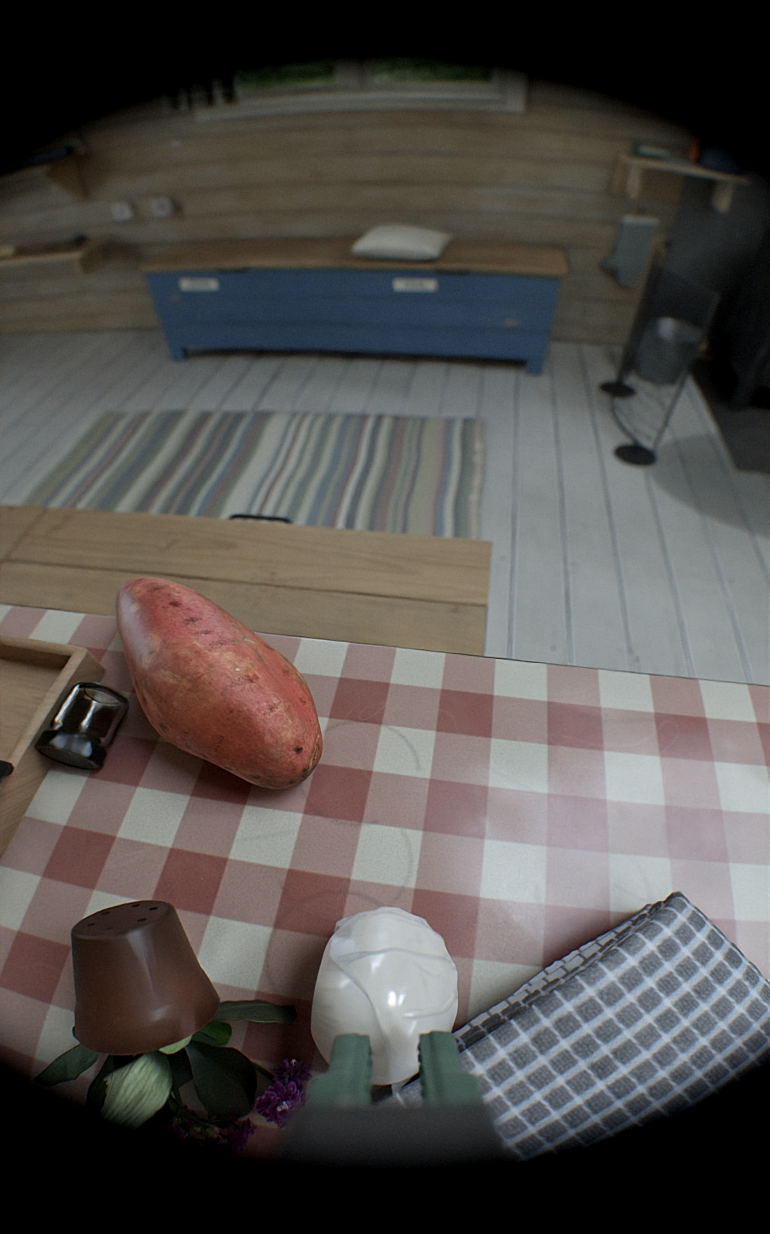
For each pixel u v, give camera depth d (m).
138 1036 0.178
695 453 1.780
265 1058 0.237
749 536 1.511
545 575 1.427
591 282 2.117
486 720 0.357
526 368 2.183
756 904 0.275
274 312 2.070
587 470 1.719
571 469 1.724
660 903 0.247
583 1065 0.186
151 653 0.300
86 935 0.193
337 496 1.651
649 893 0.284
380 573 0.846
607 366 2.197
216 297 2.042
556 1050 0.191
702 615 1.327
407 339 2.096
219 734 0.281
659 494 1.637
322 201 1.996
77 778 0.335
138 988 0.186
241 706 0.282
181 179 1.960
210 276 1.969
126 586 0.359
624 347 2.323
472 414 1.950
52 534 0.928
